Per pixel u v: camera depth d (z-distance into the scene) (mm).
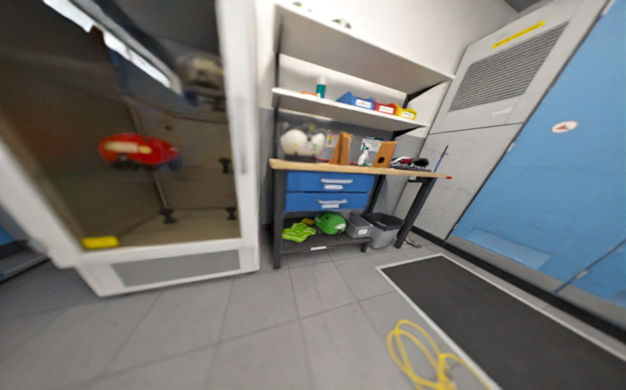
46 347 464
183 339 512
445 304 727
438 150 1247
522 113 839
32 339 480
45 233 421
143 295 649
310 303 676
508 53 888
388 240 1147
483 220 976
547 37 763
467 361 514
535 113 786
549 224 749
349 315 638
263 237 1179
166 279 641
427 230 1335
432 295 772
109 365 438
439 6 921
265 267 868
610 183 616
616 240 606
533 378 485
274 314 617
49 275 705
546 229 757
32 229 409
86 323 533
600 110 634
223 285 730
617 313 605
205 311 606
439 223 1243
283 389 421
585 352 573
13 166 351
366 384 443
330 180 635
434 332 600
